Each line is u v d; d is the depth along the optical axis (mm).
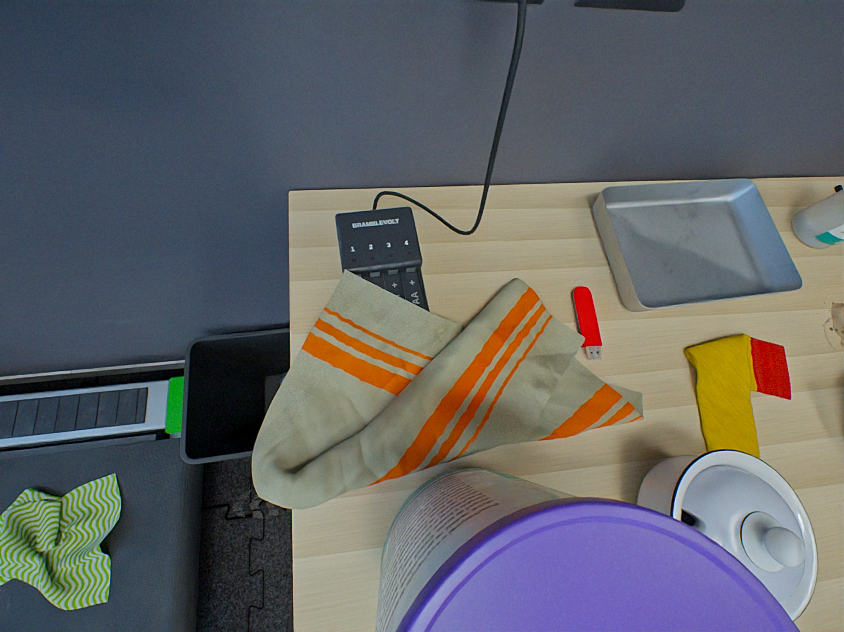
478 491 196
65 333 710
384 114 292
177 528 839
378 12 218
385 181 375
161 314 673
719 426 341
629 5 232
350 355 303
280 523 1040
